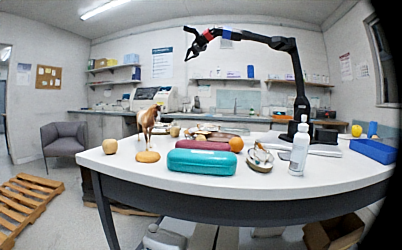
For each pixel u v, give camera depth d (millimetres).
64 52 2680
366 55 639
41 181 1367
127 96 2884
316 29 1641
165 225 894
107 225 444
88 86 3451
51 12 1790
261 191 242
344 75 1228
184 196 338
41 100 2314
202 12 2307
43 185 1427
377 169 113
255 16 2078
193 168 326
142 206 384
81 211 1179
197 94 2574
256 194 246
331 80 1617
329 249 233
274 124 1638
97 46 3293
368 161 175
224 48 2336
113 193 418
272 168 304
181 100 2678
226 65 2365
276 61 2052
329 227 434
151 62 2824
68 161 2377
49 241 676
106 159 399
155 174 327
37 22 1883
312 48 1748
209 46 2432
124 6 2107
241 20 2181
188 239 753
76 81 3112
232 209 299
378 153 142
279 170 303
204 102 2543
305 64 1849
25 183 1209
